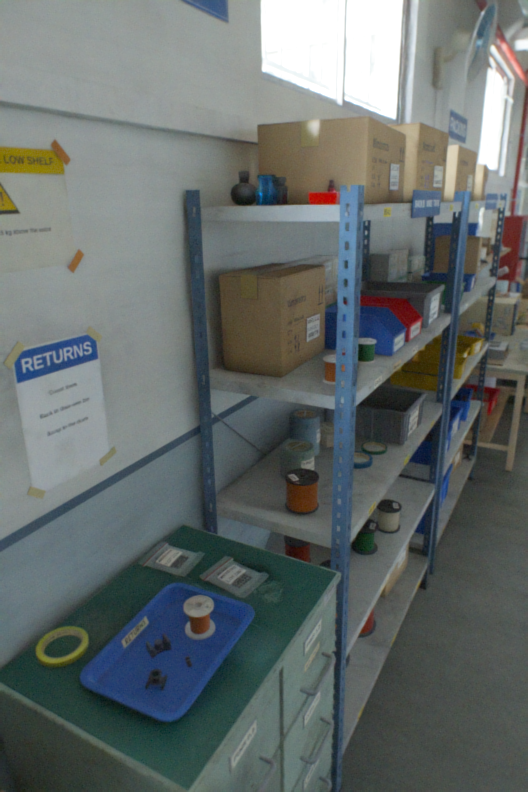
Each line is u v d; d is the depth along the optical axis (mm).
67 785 1049
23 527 1121
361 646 2186
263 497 1699
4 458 1058
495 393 4497
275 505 1653
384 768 1881
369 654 2147
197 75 1385
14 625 1138
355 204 1189
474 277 2939
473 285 2961
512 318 4498
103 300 1220
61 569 1229
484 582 2787
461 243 2311
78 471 1227
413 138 1776
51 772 1065
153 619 1211
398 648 2384
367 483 1773
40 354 1092
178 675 1071
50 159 1046
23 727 1064
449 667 2283
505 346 3913
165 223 1362
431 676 2241
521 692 2162
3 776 1171
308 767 1382
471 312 4635
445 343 2467
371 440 2092
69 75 1059
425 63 3030
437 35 3151
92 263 1177
